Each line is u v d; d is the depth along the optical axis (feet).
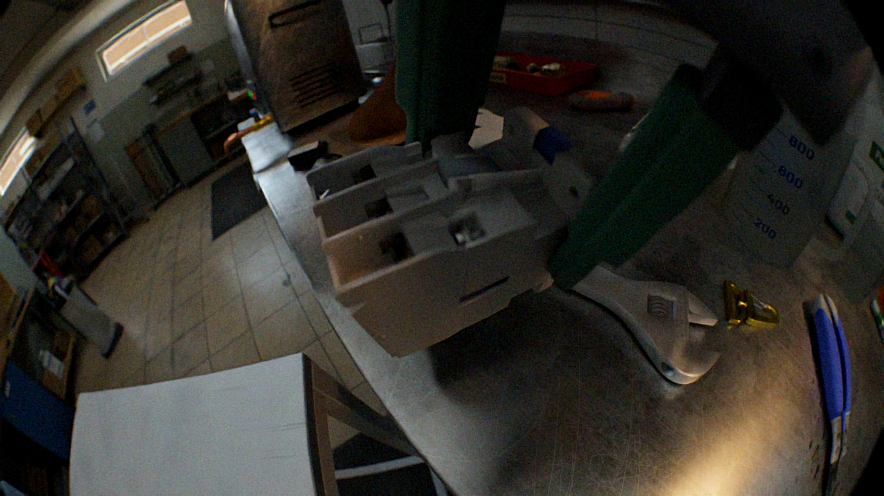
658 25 0.986
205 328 4.439
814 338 0.254
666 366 0.384
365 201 0.283
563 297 0.546
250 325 4.338
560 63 1.578
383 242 0.260
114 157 7.888
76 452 0.431
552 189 0.305
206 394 0.685
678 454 0.285
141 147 8.706
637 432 0.338
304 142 1.424
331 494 0.547
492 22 0.223
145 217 8.970
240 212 7.109
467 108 0.313
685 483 0.245
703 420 0.303
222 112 9.540
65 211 5.971
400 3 0.191
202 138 9.651
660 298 0.445
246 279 5.150
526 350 0.489
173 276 5.801
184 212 8.361
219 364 3.854
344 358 3.696
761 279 0.423
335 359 3.703
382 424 1.219
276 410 0.641
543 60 1.662
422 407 0.452
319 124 1.596
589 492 0.297
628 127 1.000
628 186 0.165
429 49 0.213
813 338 0.256
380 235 0.256
